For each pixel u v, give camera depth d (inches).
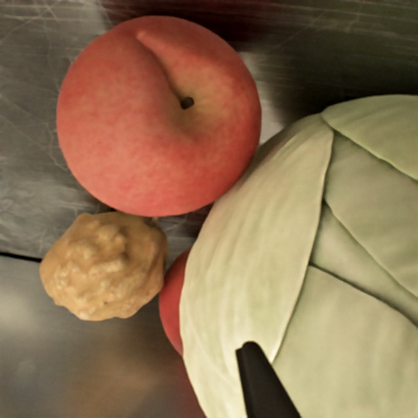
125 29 8.09
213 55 7.92
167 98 7.84
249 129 8.16
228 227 8.16
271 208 7.68
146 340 17.04
